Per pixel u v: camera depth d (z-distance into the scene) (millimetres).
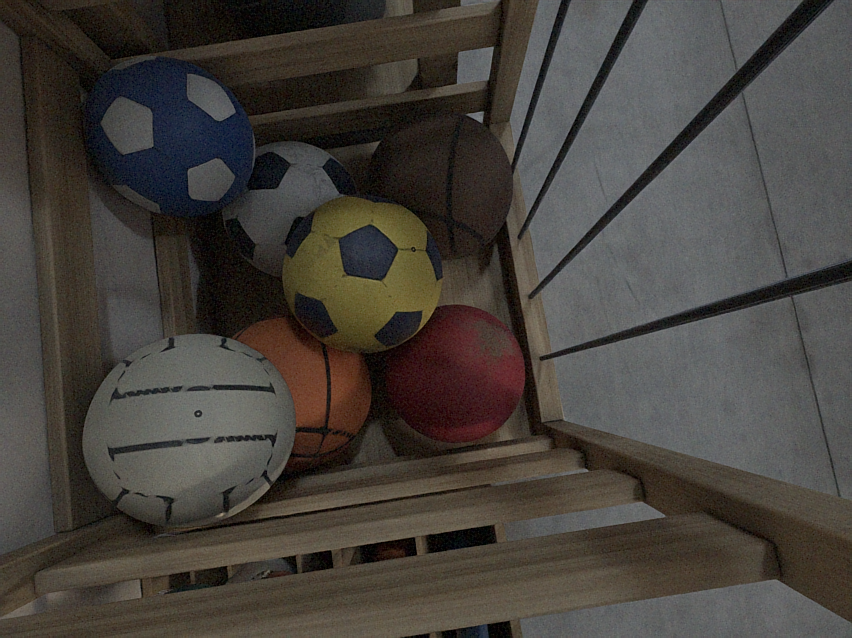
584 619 906
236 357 496
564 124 1012
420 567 276
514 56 680
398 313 586
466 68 1029
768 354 954
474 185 680
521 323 832
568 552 264
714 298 968
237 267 894
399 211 604
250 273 892
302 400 638
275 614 242
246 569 479
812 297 965
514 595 236
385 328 592
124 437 430
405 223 593
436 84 842
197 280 851
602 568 238
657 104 1014
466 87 775
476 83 776
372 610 236
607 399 949
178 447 433
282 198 682
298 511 552
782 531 231
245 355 508
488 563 266
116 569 394
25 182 506
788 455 932
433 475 561
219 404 454
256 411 477
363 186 907
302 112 775
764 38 1026
